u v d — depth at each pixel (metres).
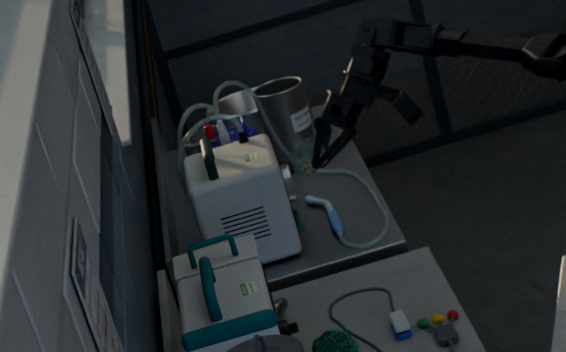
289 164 2.693
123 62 3.267
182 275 2.127
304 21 5.126
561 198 4.569
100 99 2.483
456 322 2.205
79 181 1.893
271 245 2.603
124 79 3.127
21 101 1.561
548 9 5.101
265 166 2.549
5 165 1.360
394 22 2.043
